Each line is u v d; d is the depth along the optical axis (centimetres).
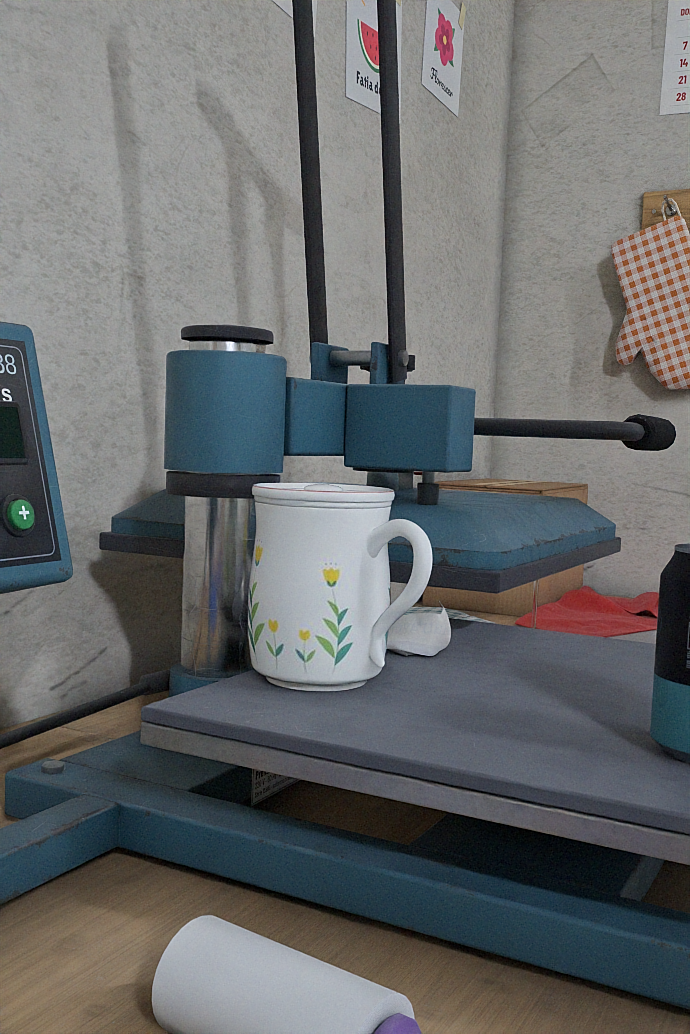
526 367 193.4
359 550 60.5
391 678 65.6
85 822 60.3
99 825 61.4
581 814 45.4
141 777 67.7
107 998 48.6
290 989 41.3
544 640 80.2
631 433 87.3
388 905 54.7
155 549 89.8
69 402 96.0
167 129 105.6
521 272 192.9
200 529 74.1
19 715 93.3
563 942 50.2
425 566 58.4
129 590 105.6
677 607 49.6
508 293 194.3
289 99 125.5
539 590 158.4
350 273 142.4
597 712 59.1
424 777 48.8
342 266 140.2
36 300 91.5
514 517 85.1
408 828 71.2
